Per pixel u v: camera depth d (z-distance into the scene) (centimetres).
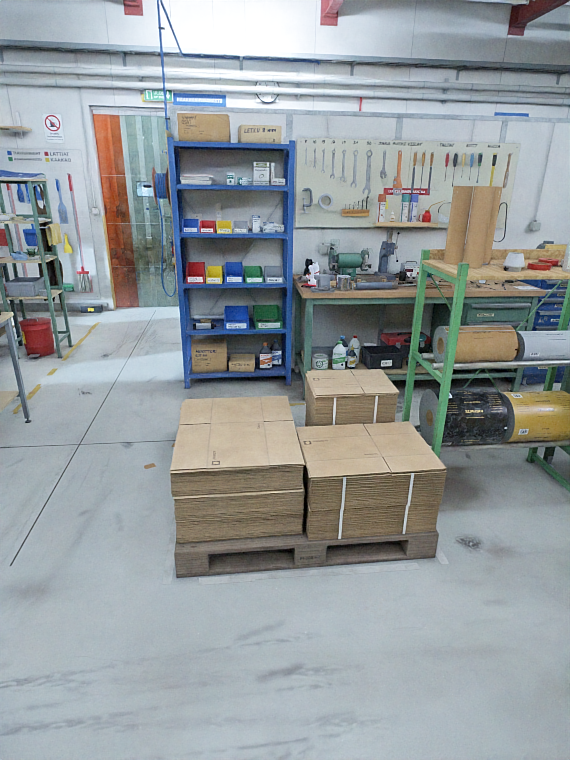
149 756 148.6
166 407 375.0
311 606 202.0
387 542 238.5
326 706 163.6
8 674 172.4
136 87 545.4
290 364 411.9
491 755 150.4
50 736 153.5
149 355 484.1
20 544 233.2
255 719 159.3
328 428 243.9
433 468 211.2
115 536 239.4
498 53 581.0
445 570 221.9
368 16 552.1
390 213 409.3
